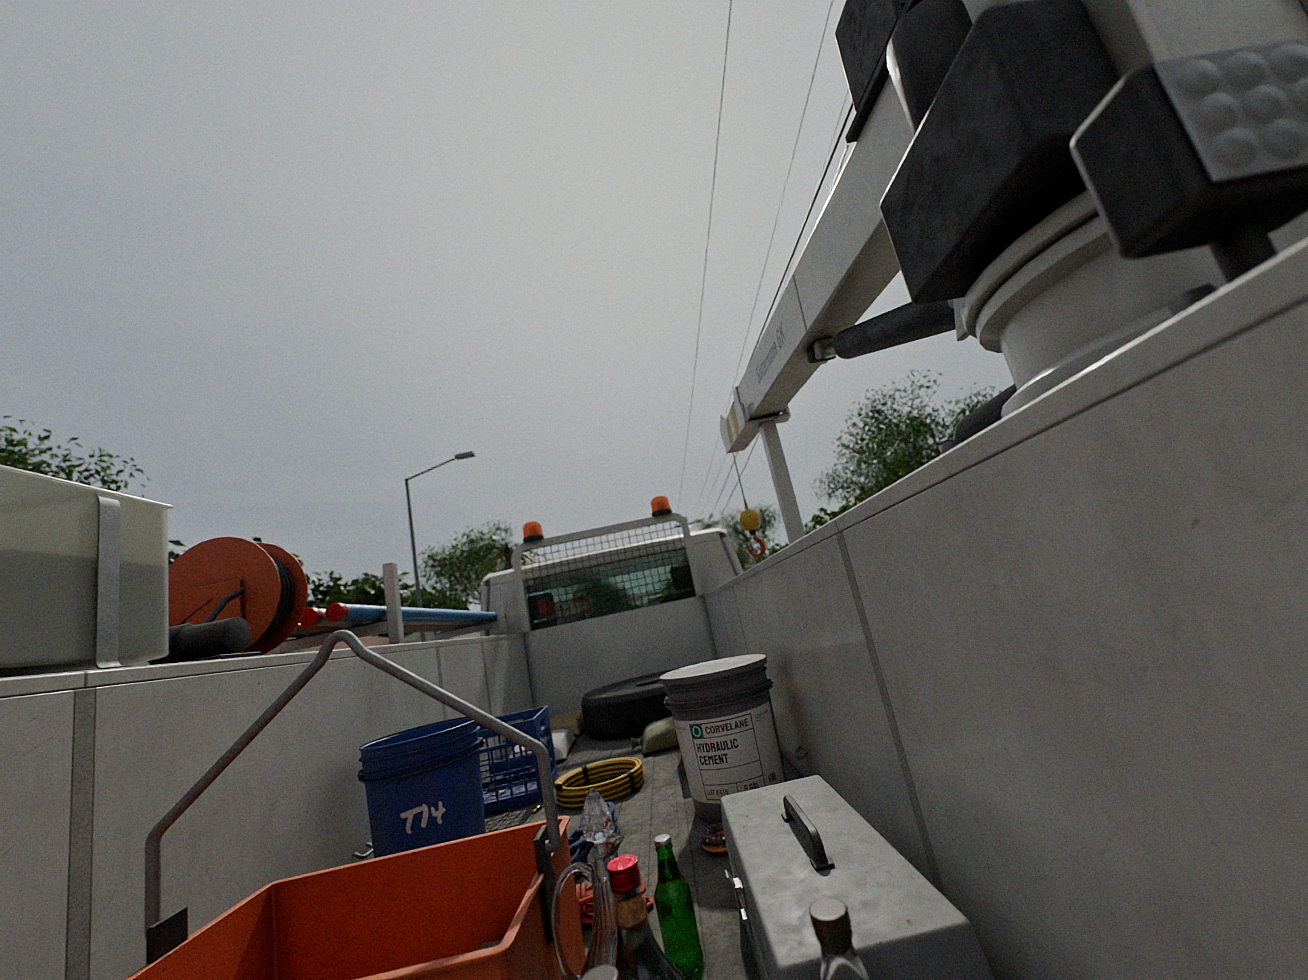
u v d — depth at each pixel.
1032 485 0.422
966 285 0.646
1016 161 0.474
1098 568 0.376
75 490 0.900
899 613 0.701
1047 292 0.541
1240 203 0.309
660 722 2.248
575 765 2.200
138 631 0.959
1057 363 0.530
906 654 0.705
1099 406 0.350
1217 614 0.302
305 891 0.806
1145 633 0.350
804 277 1.309
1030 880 0.531
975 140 0.516
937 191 0.584
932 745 0.683
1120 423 0.338
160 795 0.887
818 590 1.026
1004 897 0.585
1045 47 0.468
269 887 0.802
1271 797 0.293
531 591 4.453
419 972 0.488
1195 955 0.361
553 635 3.402
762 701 1.356
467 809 1.319
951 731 0.627
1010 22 0.474
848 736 1.022
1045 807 0.485
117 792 0.822
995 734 0.540
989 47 0.479
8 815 0.686
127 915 0.801
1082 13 0.477
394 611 1.922
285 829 1.138
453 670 2.190
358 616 1.785
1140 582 0.346
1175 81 0.312
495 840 0.821
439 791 1.276
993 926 0.621
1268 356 0.255
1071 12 0.477
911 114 0.611
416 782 1.259
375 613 1.886
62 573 0.854
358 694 1.499
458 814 1.294
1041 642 0.448
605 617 3.427
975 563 0.516
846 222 1.048
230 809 1.014
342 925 0.796
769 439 2.109
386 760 1.263
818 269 1.220
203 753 0.981
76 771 0.772
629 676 3.348
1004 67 0.469
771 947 0.518
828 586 0.963
